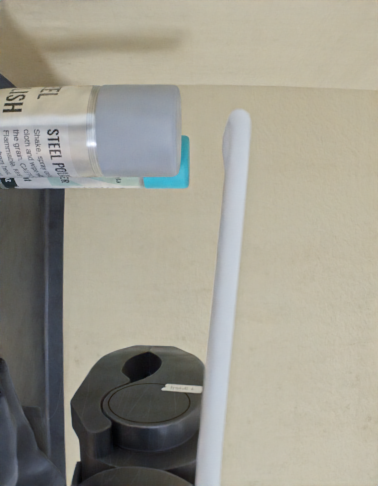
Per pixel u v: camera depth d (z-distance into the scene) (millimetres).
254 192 722
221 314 85
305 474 716
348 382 714
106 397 194
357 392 713
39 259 661
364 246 714
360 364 714
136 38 555
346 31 515
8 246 549
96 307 732
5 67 643
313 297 717
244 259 722
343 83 693
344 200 716
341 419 714
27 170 291
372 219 714
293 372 718
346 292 715
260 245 721
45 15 490
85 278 733
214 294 87
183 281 726
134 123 269
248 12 483
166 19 504
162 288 728
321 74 660
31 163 284
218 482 81
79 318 733
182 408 185
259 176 722
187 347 726
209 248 725
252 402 721
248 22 507
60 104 272
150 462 166
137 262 730
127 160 280
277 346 720
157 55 609
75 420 182
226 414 723
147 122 268
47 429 683
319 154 718
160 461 167
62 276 685
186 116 727
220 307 86
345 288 715
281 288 720
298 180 719
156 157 278
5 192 536
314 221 718
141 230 730
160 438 172
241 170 91
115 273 731
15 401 520
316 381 717
